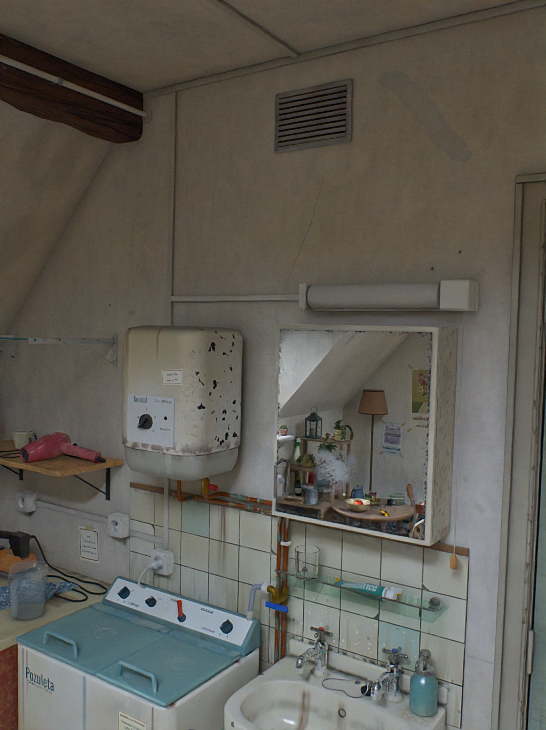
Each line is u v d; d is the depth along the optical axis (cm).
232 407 186.3
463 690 161.6
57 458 223.0
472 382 158.3
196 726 161.0
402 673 169.6
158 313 213.4
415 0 150.0
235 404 187.4
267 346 190.5
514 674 153.4
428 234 163.2
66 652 175.4
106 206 225.1
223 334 182.0
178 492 198.2
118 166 221.5
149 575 218.2
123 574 225.9
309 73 180.2
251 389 194.0
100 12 159.2
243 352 195.2
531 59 148.5
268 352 190.4
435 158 161.6
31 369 250.0
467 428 159.3
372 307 166.2
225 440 184.3
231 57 184.4
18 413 255.2
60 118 195.5
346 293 167.7
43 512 248.7
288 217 185.3
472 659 160.1
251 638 181.3
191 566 208.0
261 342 191.6
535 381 148.8
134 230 218.2
